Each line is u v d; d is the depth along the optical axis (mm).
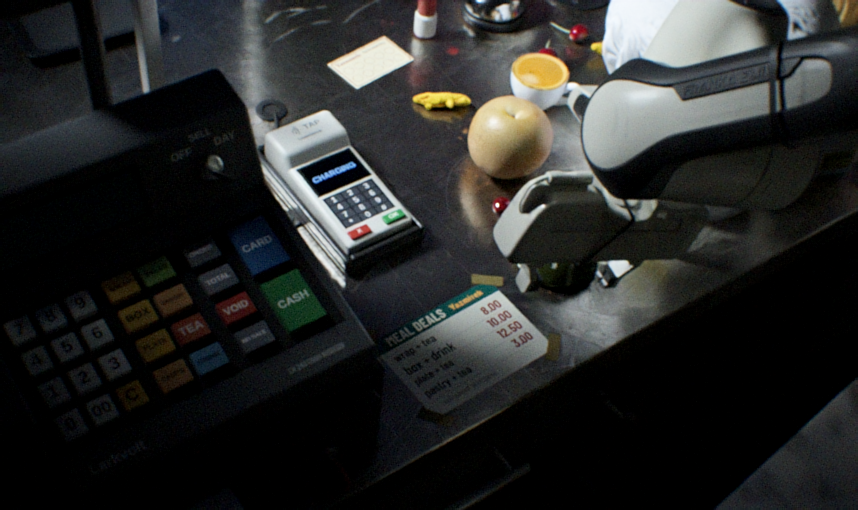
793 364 1616
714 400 1527
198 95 984
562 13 1494
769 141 708
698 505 1849
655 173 783
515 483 1461
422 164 1290
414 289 1169
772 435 1996
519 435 1206
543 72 1341
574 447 1329
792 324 1508
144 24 1170
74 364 897
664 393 1390
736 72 721
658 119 771
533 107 1243
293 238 995
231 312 939
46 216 917
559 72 1343
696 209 1019
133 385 891
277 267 974
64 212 924
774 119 690
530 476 1417
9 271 915
